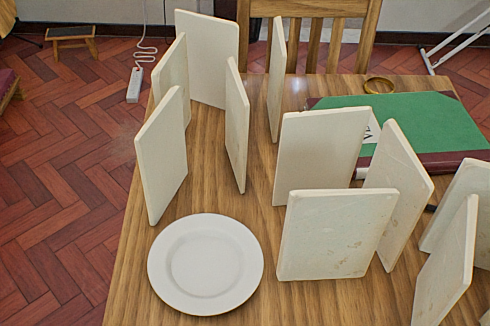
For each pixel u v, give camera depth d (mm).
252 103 1045
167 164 788
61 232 1712
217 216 807
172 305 694
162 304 714
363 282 738
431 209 828
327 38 2603
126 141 2042
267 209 839
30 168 1935
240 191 862
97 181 1883
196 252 772
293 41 1229
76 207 1792
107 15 2544
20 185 1871
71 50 2537
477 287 731
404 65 2421
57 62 2454
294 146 736
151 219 798
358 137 743
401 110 982
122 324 693
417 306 681
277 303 714
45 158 1974
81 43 2443
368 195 590
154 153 724
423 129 941
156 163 742
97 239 1690
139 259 769
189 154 936
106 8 2513
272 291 728
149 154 707
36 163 1954
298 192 591
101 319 1481
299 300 718
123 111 2181
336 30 1208
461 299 717
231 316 700
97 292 1546
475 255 738
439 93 1021
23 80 2353
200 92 1029
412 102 1000
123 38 2616
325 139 735
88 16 2555
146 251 780
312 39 1225
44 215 1766
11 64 2450
